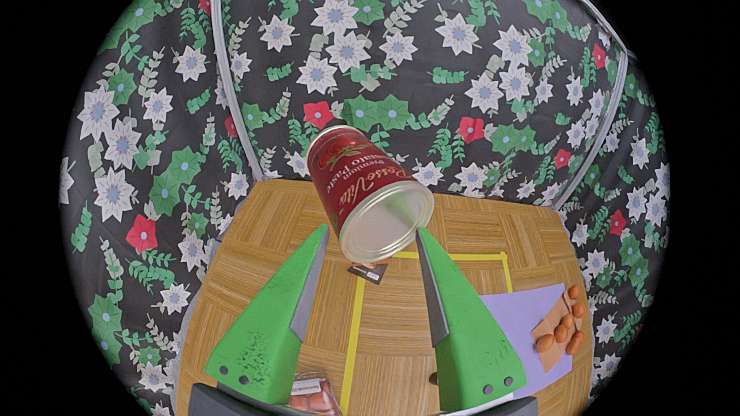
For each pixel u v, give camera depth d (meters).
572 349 0.145
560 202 0.473
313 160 0.165
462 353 0.052
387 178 0.111
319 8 0.244
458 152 0.469
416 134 0.440
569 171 0.393
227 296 0.327
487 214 0.506
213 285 0.338
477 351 0.051
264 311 0.070
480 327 0.061
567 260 0.358
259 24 0.260
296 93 0.397
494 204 0.534
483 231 0.465
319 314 0.329
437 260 0.107
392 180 0.110
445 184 0.559
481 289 0.353
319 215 0.503
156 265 0.203
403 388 0.221
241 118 0.433
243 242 0.433
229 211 0.468
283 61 0.335
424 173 0.531
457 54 0.284
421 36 0.269
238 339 0.053
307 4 0.233
